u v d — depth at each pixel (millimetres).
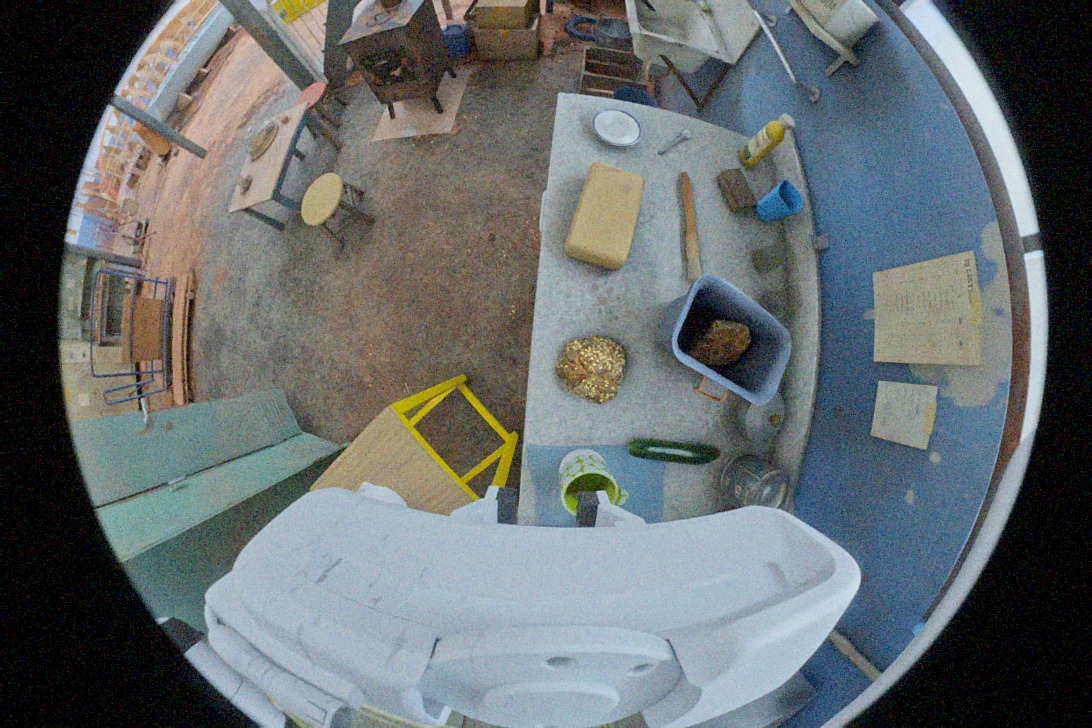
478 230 1378
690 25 712
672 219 520
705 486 497
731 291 377
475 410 1337
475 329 1355
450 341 1349
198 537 249
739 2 439
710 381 507
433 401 1202
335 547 57
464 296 1361
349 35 710
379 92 1137
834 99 295
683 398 504
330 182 1067
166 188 1311
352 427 1310
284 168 965
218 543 317
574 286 508
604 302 508
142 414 276
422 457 610
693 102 964
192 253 1306
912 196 187
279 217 1351
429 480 608
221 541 333
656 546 79
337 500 81
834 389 378
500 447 1215
